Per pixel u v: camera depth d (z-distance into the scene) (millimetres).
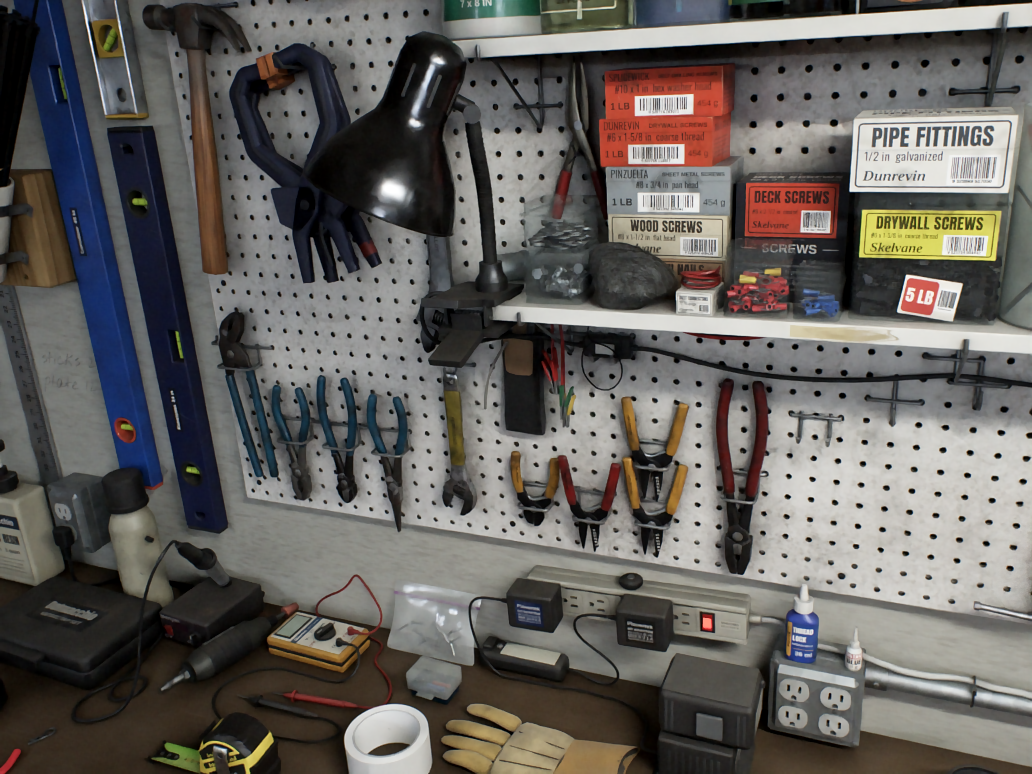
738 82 892
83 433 1480
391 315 1142
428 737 1079
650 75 838
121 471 1387
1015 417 898
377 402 1196
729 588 1115
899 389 932
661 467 1055
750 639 1128
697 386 1016
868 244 782
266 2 1061
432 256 1063
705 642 1155
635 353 1031
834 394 960
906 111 787
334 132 1015
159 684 1266
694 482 1058
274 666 1289
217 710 1204
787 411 986
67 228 1303
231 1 1078
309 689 1238
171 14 1076
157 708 1218
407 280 1115
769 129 896
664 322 857
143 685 1259
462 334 914
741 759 1060
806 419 981
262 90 1085
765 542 1049
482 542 1239
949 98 827
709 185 853
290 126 1105
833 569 1027
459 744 1104
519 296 949
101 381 1383
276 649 1306
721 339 986
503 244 1054
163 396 1343
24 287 1417
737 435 1017
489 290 923
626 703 1171
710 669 1039
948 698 1016
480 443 1155
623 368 1043
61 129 1244
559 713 1166
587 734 1127
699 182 855
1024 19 670
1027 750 1037
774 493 1024
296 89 1084
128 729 1182
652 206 879
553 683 1222
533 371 1059
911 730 1085
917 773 1039
